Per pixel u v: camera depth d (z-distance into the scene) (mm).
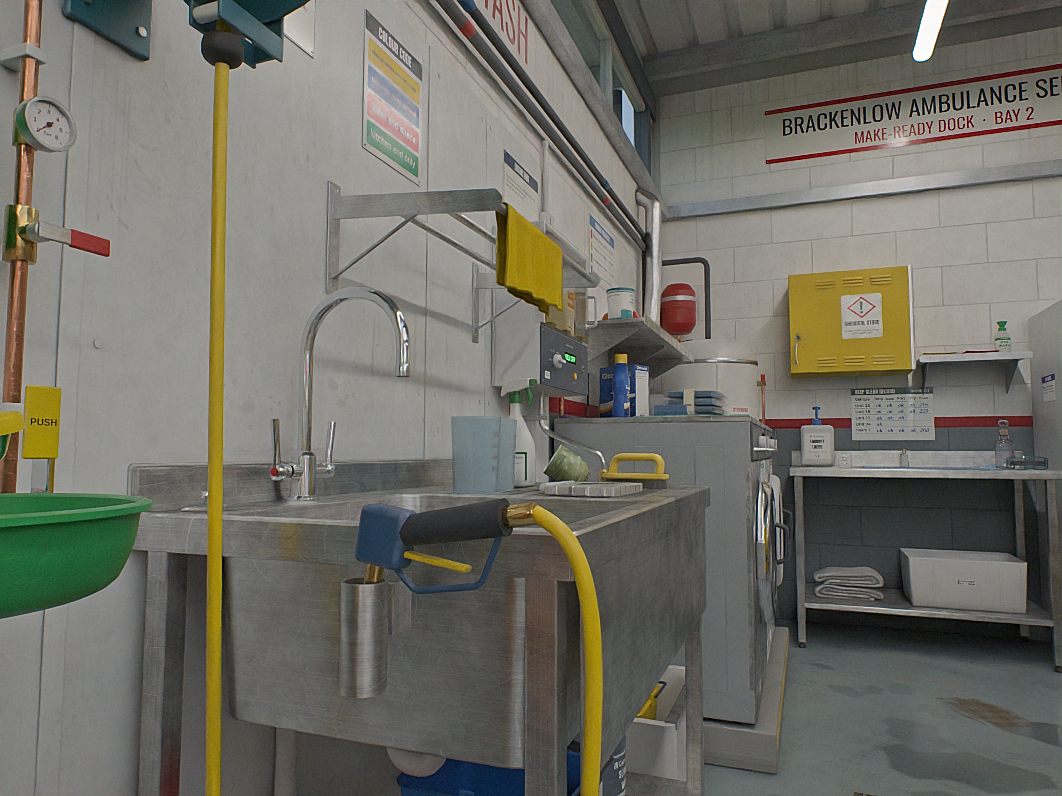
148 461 989
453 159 1880
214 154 851
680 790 1665
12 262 783
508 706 792
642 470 2422
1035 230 3894
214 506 816
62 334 875
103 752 916
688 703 1690
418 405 1680
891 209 4160
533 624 753
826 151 4308
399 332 1151
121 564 567
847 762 2282
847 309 3932
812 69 4402
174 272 1037
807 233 4319
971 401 3948
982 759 2307
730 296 4459
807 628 4009
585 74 2900
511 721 791
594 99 3044
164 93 1028
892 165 4174
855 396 4158
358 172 1475
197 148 1082
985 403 3923
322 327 1353
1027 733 2522
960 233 4023
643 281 3947
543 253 1456
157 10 1020
